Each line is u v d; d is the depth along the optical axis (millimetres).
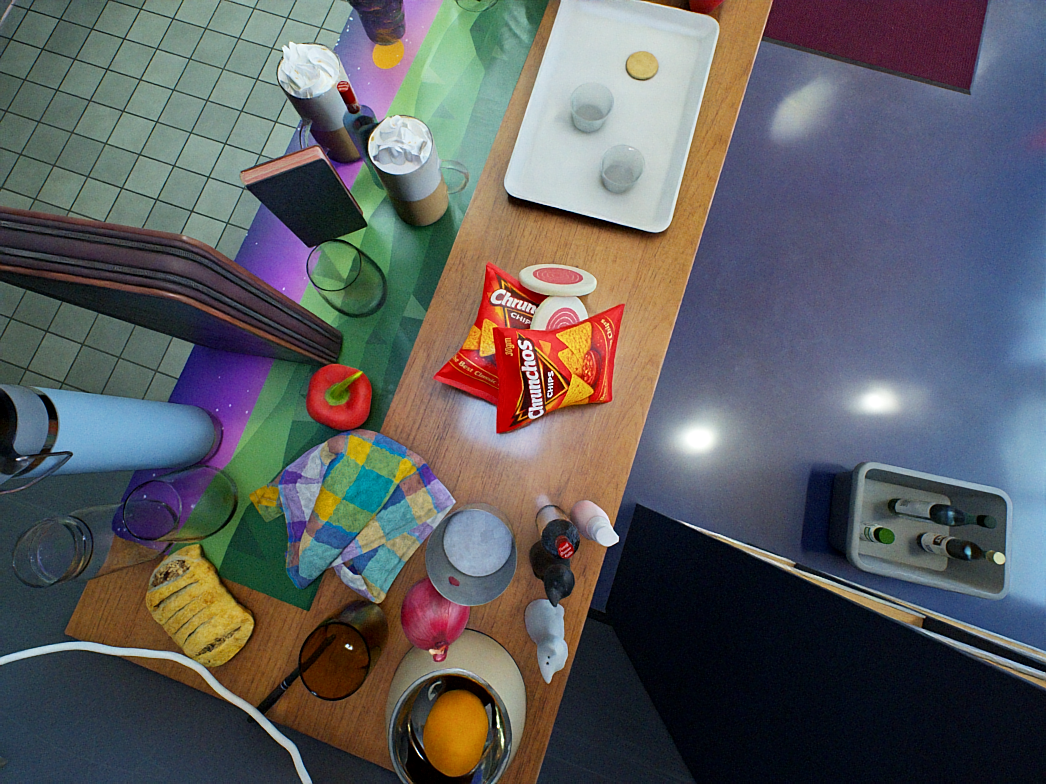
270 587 517
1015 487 1376
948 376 1435
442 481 533
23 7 1743
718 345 1467
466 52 628
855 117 1591
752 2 632
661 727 790
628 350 554
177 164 1617
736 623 693
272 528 528
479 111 612
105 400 403
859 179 1552
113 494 952
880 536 1273
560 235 581
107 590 521
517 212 587
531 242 580
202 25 1712
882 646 449
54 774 369
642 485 1400
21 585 577
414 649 491
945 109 1588
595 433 538
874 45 1629
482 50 627
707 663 733
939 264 1496
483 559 516
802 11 1659
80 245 299
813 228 1526
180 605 485
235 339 430
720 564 796
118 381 1490
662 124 599
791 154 1573
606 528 399
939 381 1433
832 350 1457
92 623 515
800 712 519
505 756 432
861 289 1488
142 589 520
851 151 1570
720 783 609
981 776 338
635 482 1402
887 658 440
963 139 1568
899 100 1598
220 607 490
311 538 474
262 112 1645
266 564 521
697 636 790
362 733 491
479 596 450
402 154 462
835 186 1550
